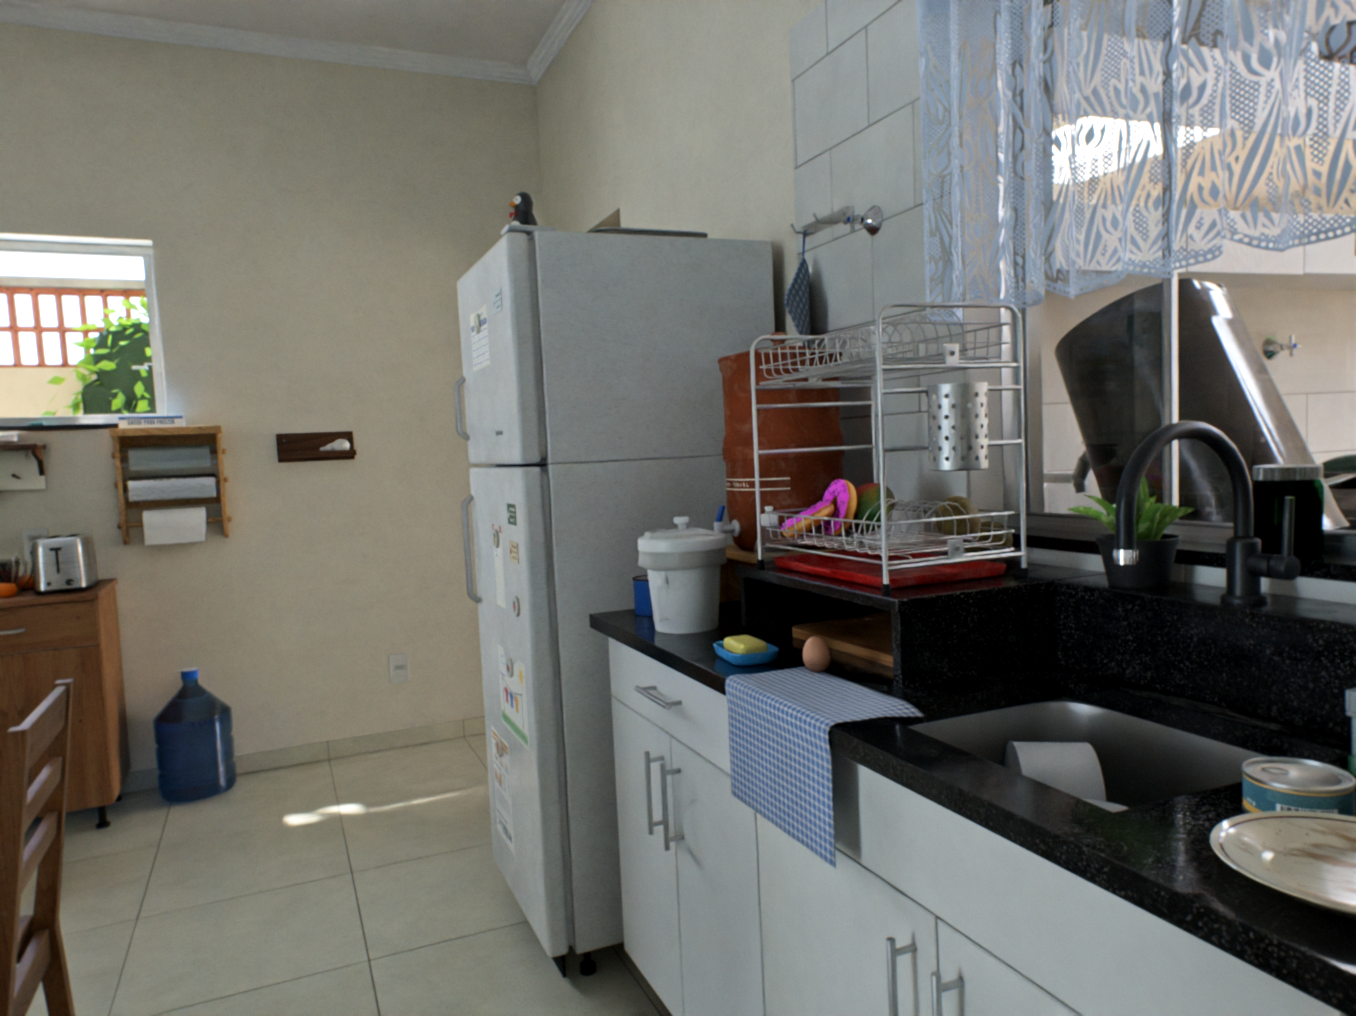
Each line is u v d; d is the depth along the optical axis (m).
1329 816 0.843
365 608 4.162
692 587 1.853
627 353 2.262
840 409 2.225
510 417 2.226
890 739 1.159
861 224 2.038
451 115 4.201
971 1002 1.068
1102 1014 0.895
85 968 2.511
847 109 2.116
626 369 2.263
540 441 2.201
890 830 1.186
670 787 1.868
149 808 3.651
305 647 4.076
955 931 1.084
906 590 1.452
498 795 2.678
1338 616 1.129
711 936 1.733
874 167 2.040
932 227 1.881
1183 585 1.386
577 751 2.263
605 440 2.251
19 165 3.612
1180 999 0.814
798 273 2.227
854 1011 1.297
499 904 2.724
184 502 3.860
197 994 2.354
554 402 2.199
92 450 3.742
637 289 2.264
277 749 4.044
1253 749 1.152
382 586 4.185
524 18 3.812
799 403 1.821
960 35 1.782
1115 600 1.377
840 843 1.297
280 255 3.964
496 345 2.303
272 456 3.988
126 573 3.807
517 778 2.436
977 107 1.659
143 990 2.388
